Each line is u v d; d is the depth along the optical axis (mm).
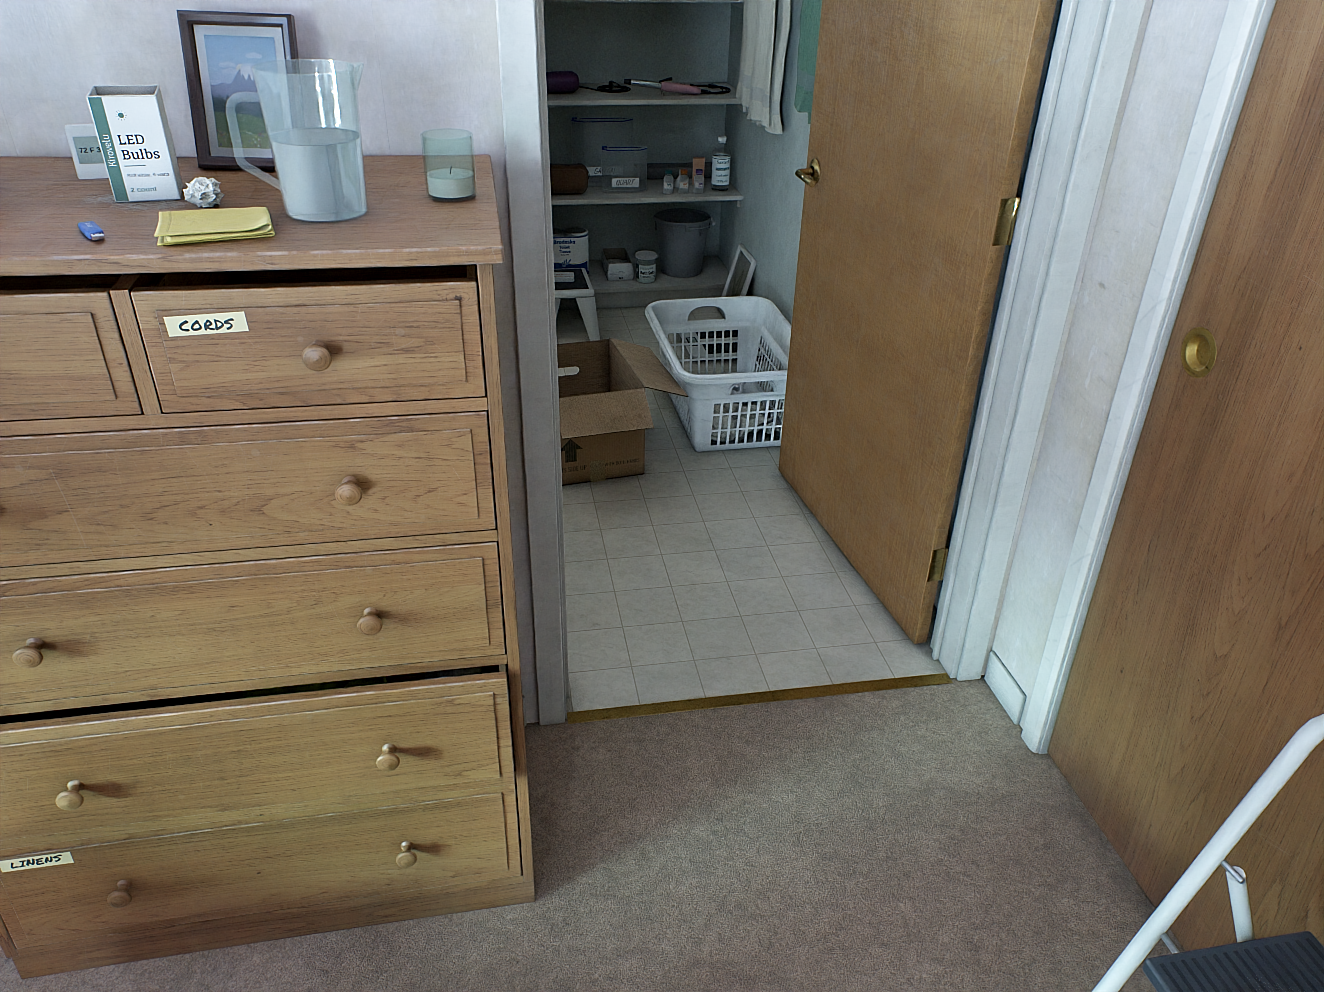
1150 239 1720
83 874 1607
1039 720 2166
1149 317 1713
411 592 1446
